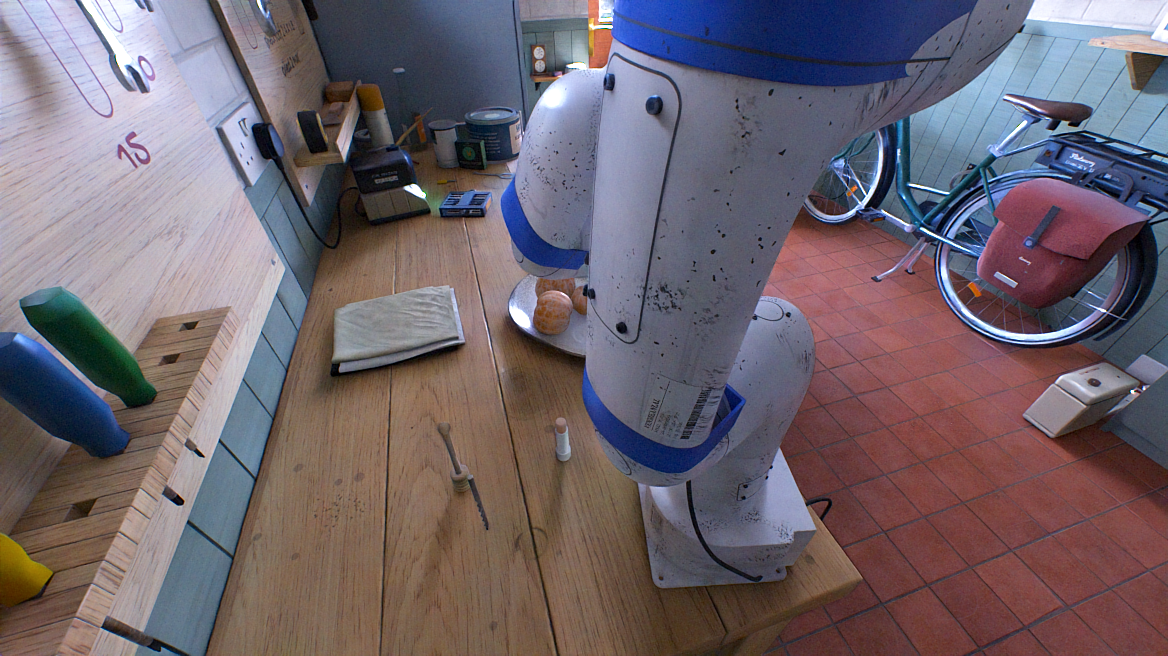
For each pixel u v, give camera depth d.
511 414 0.588
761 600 0.415
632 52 0.124
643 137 0.130
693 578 0.424
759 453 0.329
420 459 0.538
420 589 0.428
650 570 0.437
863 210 2.304
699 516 0.395
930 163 2.420
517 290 0.772
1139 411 1.494
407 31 1.320
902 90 0.131
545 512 0.484
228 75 0.680
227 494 0.470
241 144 0.658
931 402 1.730
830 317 2.138
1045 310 2.059
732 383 0.252
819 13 0.096
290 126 0.866
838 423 1.664
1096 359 1.889
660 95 0.120
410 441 0.559
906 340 2.003
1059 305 2.005
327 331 0.727
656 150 0.128
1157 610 1.179
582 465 0.528
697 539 0.383
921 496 1.436
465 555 0.451
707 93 0.112
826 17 0.096
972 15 0.131
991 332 1.966
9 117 0.307
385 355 0.665
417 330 0.703
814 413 1.700
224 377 0.487
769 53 0.102
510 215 0.334
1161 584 1.226
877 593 1.224
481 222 1.012
